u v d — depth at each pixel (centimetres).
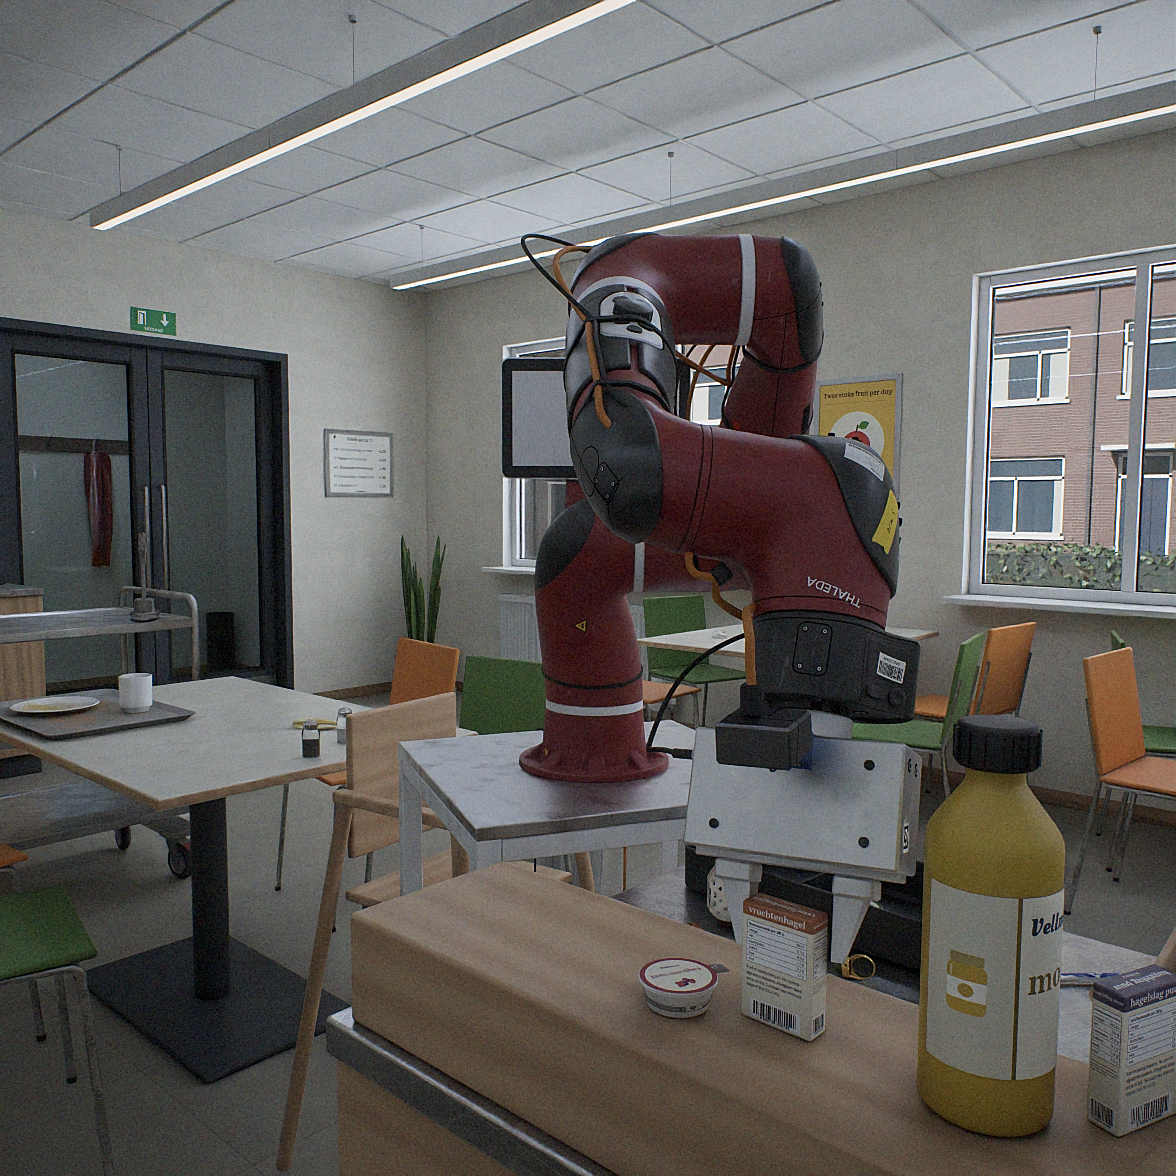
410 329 706.3
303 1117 214.6
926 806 441.8
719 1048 57.6
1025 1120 49.1
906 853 58.3
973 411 464.8
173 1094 222.7
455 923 74.7
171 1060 236.4
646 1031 59.4
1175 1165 47.5
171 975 275.3
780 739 53.0
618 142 417.2
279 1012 255.4
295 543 649.1
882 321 485.8
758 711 55.2
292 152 430.8
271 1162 199.8
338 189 480.7
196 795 196.1
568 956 69.3
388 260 618.6
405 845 153.5
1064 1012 79.1
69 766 218.9
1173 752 354.1
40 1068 232.7
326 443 660.0
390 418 698.2
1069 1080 54.5
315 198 495.2
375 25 316.9
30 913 206.2
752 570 64.6
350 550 680.3
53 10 308.3
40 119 395.4
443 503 713.3
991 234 449.2
